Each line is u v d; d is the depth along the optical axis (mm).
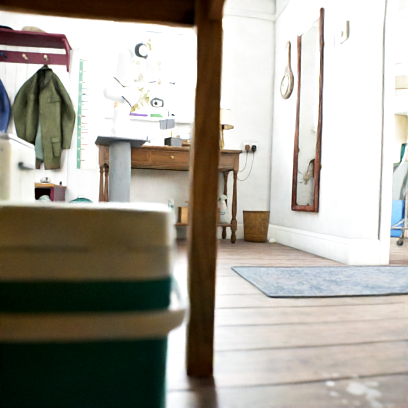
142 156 2717
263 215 2969
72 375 393
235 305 1142
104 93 2360
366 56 1994
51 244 381
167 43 3319
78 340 392
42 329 324
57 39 2780
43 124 2883
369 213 2032
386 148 2013
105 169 3009
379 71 2011
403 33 3878
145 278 399
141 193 3138
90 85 3029
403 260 2216
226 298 1221
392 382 655
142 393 408
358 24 1978
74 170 3035
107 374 399
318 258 2213
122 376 402
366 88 2000
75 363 393
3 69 2891
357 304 1192
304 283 1469
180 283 437
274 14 3281
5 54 2872
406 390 628
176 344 817
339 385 643
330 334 906
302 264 1970
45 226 380
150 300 403
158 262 403
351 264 2003
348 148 2066
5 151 893
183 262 1914
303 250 2578
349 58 2056
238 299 1214
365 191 2022
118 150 2371
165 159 2747
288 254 2350
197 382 647
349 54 2056
